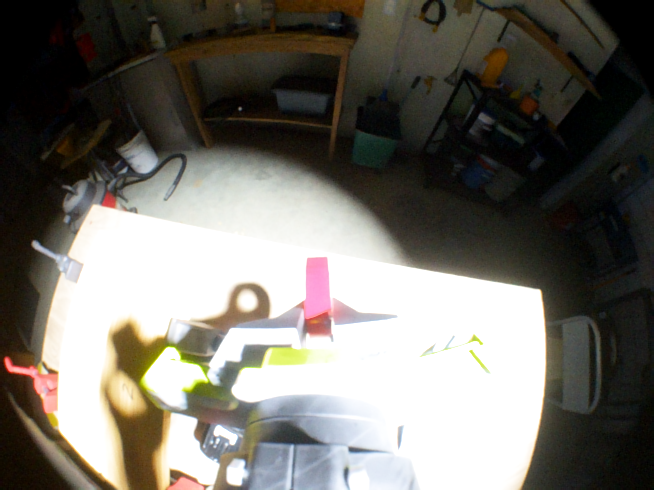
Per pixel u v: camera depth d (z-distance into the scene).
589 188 1.058
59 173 0.639
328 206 1.273
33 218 0.844
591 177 0.947
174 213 1.139
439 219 1.336
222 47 0.661
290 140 1.534
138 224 0.316
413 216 1.315
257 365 0.072
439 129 1.328
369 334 0.088
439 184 1.387
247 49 0.690
